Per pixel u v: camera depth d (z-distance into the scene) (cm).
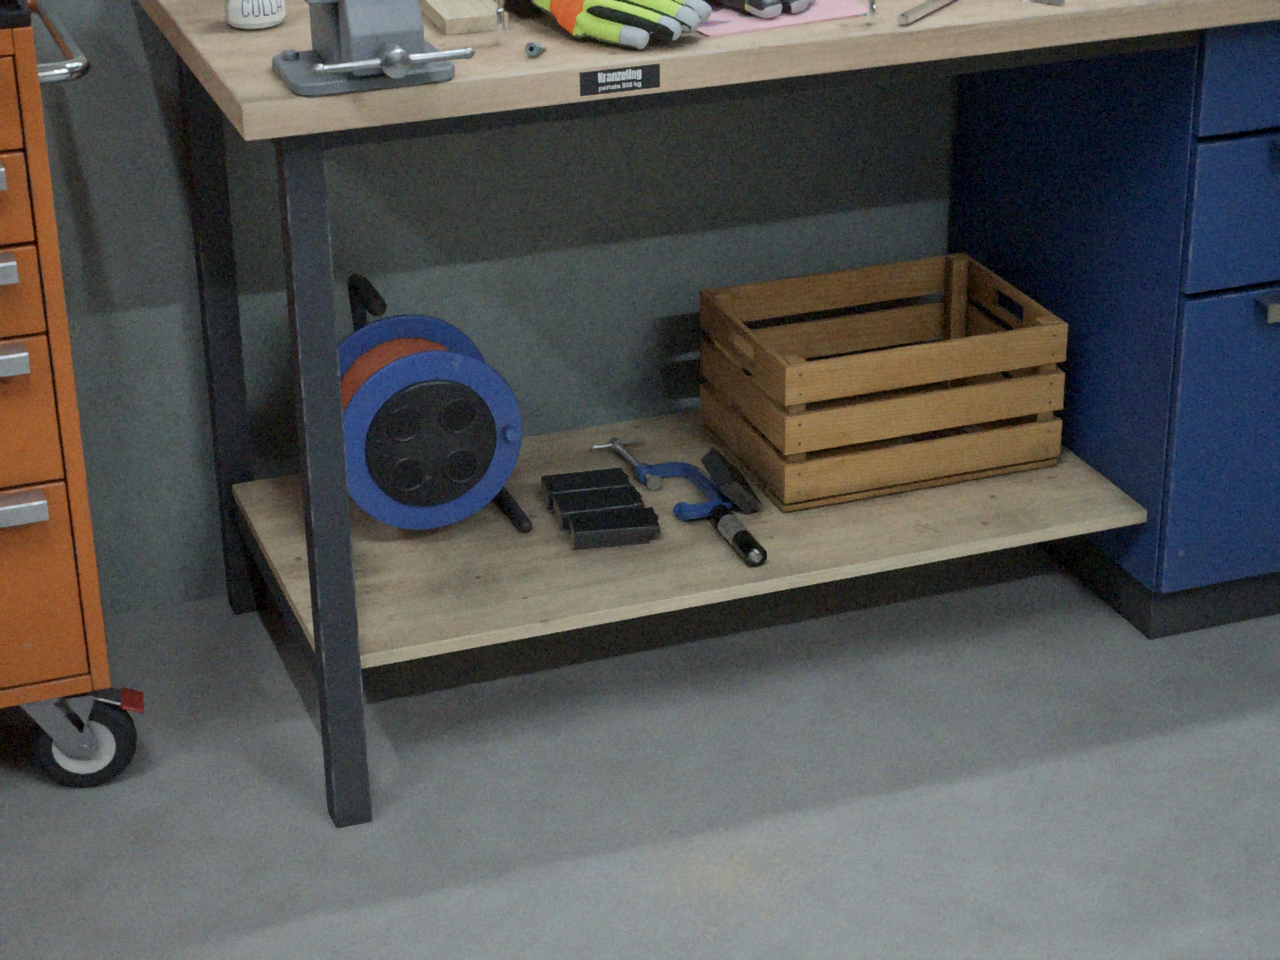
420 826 293.9
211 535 343.8
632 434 347.5
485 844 290.2
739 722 314.6
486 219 339.7
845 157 355.3
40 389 276.5
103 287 324.5
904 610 341.3
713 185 349.7
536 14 277.8
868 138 355.4
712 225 352.2
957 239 363.0
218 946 272.7
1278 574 335.9
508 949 271.4
